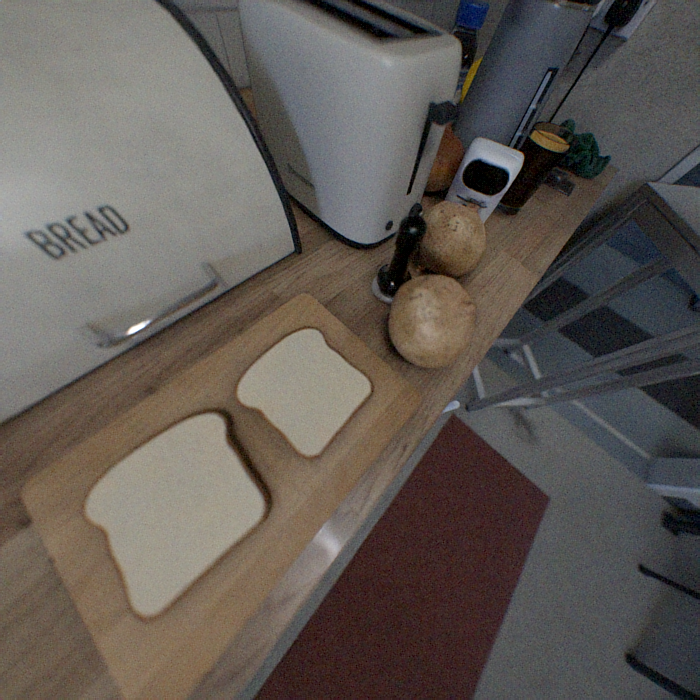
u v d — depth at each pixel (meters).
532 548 0.986
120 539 0.157
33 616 0.160
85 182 0.172
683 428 1.330
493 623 0.864
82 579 0.155
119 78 0.177
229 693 0.156
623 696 0.826
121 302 0.211
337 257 0.341
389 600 0.856
